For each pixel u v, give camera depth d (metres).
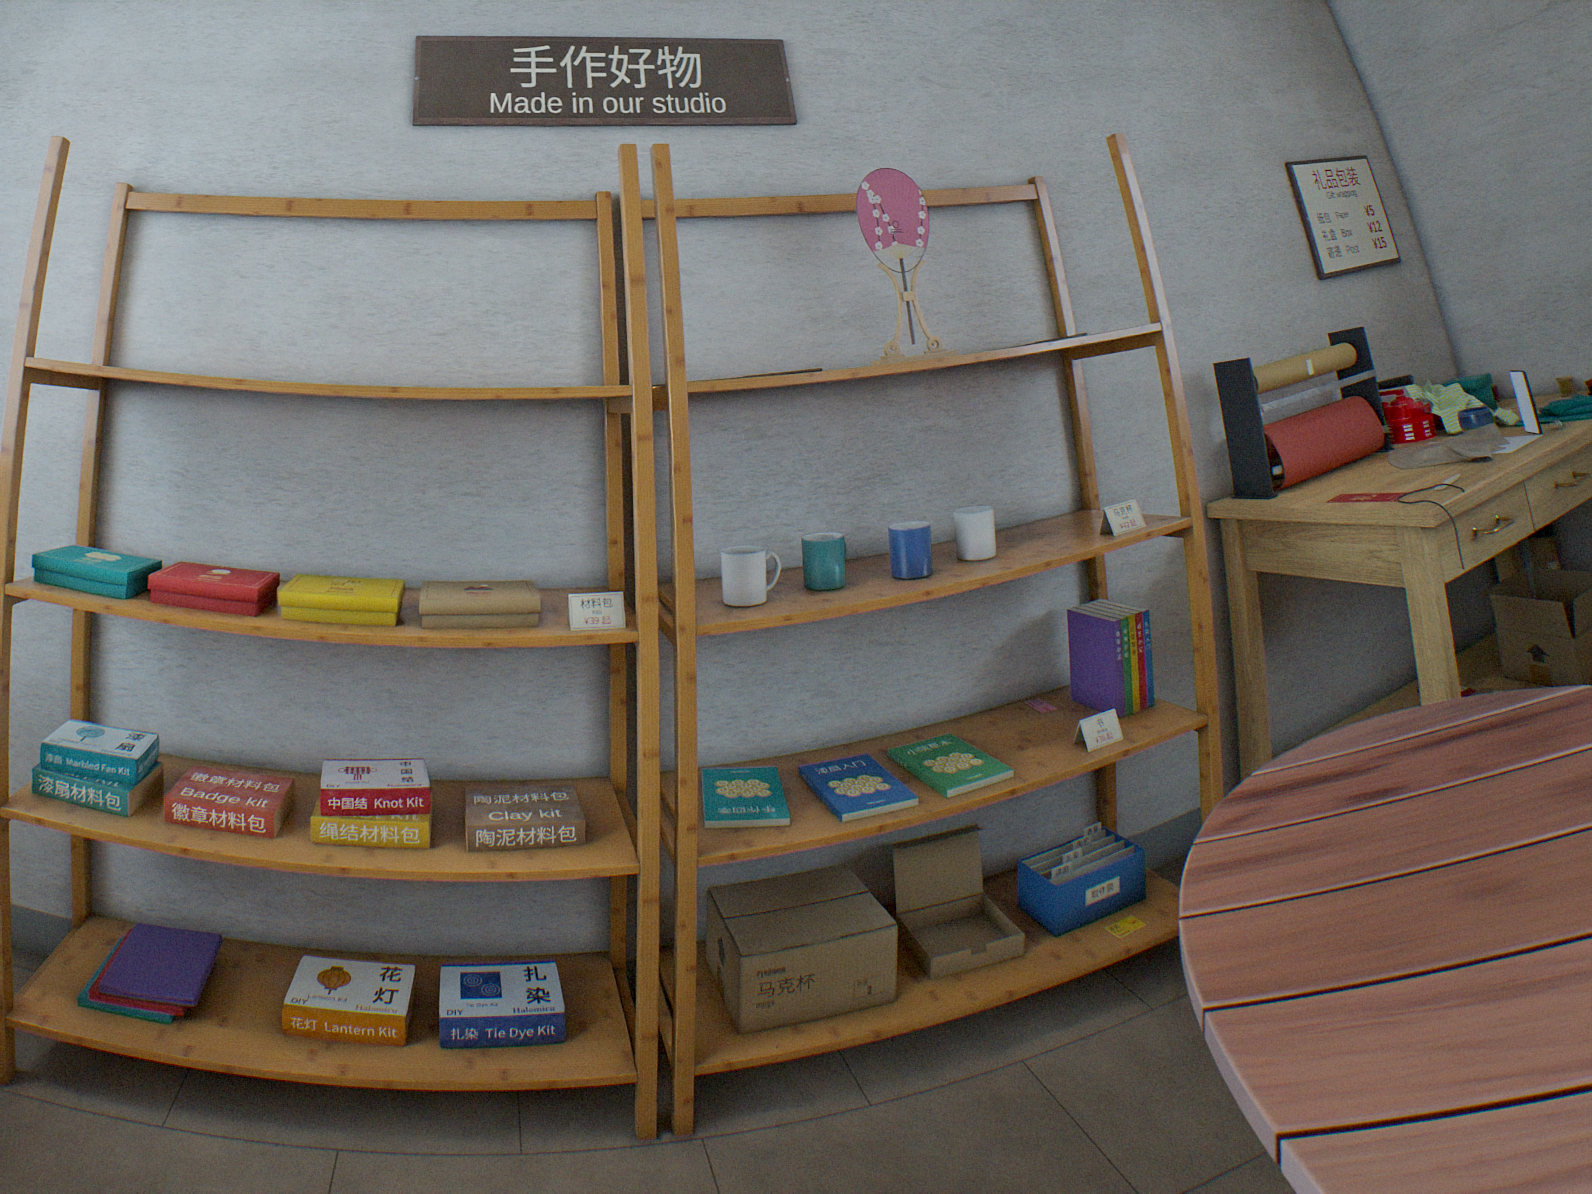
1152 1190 0.347
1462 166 1.450
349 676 1.216
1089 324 1.522
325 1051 0.693
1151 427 1.403
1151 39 1.884
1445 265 1.481
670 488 1.115
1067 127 1.751
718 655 1.241
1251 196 1.662
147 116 1.716
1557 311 1.106
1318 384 1.412
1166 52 1.866
